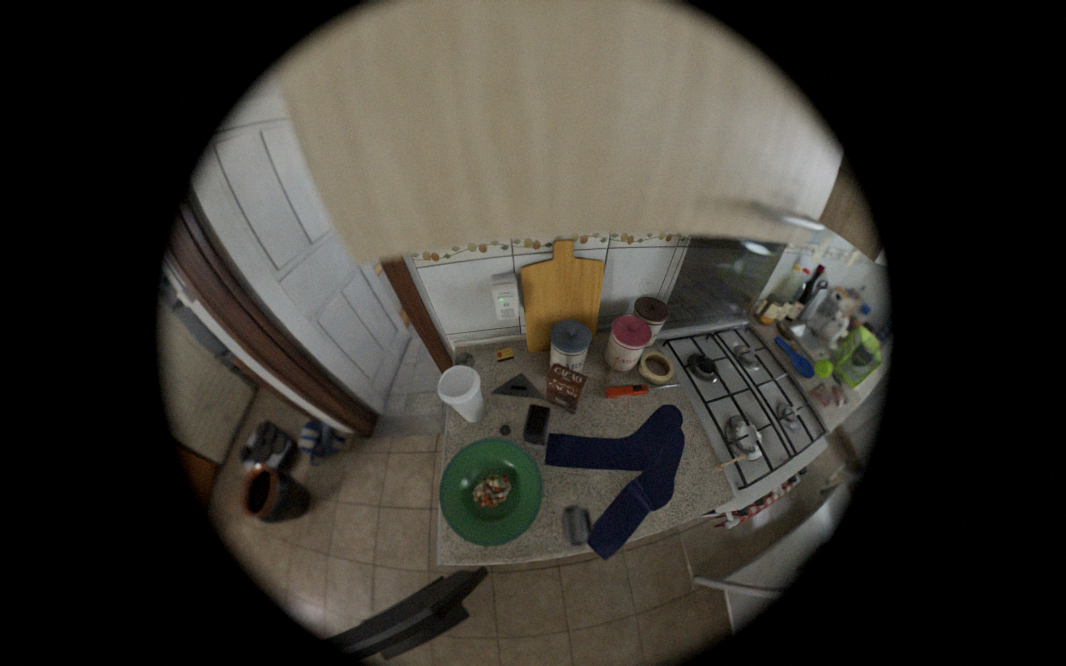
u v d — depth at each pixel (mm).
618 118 122
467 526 360
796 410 482
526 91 108
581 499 412
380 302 1518
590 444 490
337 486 1070
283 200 693
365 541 871
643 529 354
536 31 79
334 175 124
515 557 340
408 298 566
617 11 66
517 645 557
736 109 105
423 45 78
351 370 1181
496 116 118
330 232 1026
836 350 576
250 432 1242
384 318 1566
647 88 105
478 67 94
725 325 726
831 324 579
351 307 1224
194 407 822
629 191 162
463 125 119
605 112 119
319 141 103
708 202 169
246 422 1301
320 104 86
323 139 103
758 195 159
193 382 854
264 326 670
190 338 863
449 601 407
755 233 192
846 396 415
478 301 621
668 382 592
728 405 543
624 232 189
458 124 118
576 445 491
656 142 133
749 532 746
